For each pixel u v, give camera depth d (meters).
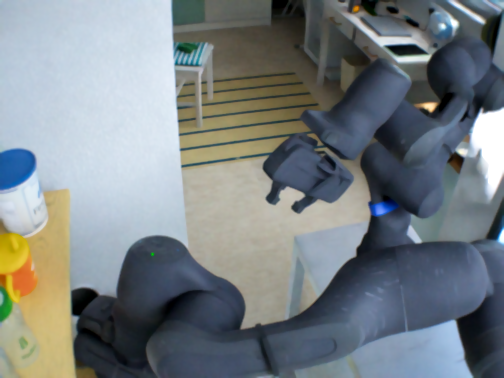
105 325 0.652
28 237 0.800
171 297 0.629
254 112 3.541
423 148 0.829
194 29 4.743
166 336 0.544
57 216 0.845
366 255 0.592
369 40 2.892
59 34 0.771
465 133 1.167
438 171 1.143
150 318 0.630
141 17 0.799
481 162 1.498
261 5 4.755
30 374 0.595
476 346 0.541
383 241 1.285
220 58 4.250
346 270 0.580
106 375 0.724
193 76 3.119
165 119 0.944
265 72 4.056
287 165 0.805
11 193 0.730
